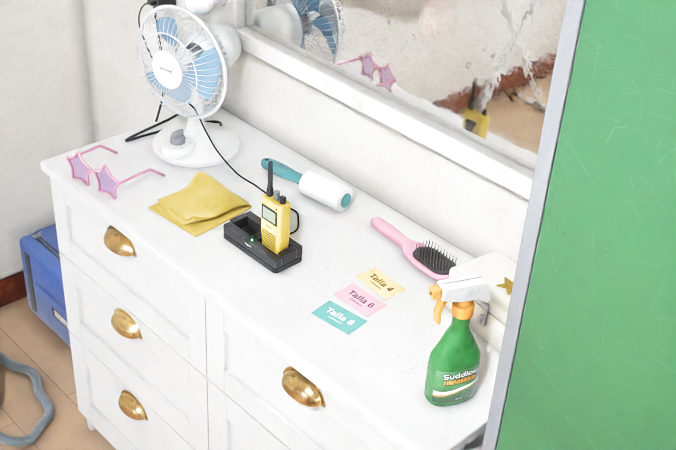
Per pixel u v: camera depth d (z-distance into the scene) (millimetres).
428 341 1668
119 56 2603
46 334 2817
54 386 2645
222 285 1765
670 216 993
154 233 1887
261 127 2245
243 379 1807
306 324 1687
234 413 1863
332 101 2030
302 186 1998
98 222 2008
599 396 1149
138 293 2005
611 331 1102
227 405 1873
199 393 1942
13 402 2588
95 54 2694
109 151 2134
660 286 1032
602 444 1173
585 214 1071
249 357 1763
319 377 1581
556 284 1137
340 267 1829
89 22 2656
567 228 1096
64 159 2096
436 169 1876
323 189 1971
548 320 1167
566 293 1131
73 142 2835
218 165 2110
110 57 2639
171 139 2094
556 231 1110
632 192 1016
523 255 1159
